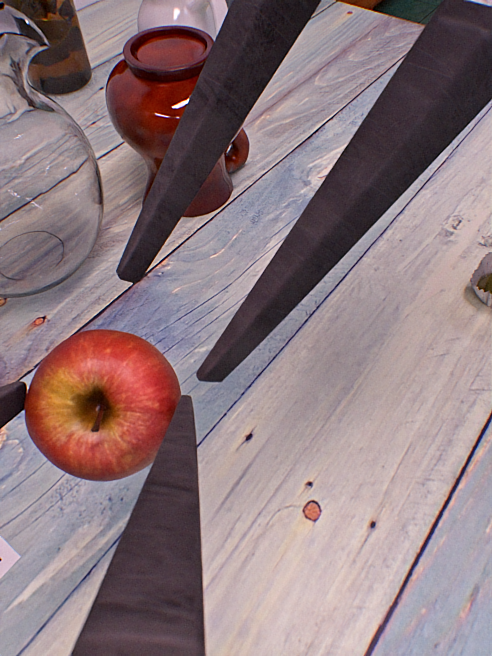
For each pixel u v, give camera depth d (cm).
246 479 36.8
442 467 37.1
